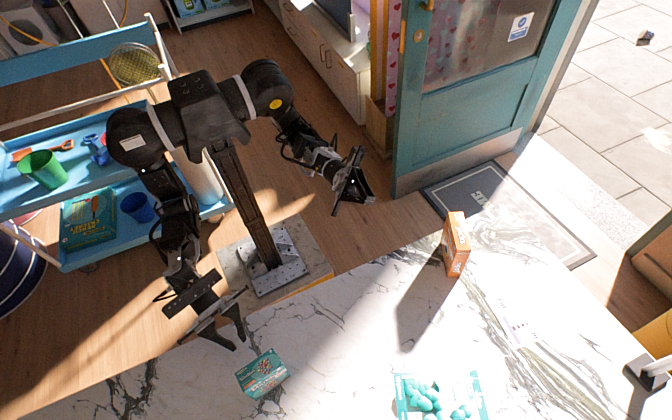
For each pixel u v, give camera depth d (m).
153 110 0.731
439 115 1.710
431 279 0.933
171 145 0.761
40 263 1.954
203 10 3.583
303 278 1.311
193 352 0.865
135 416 0.791
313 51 2.717
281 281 1.299
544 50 1.688
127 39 1.593
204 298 0.755
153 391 0.819
